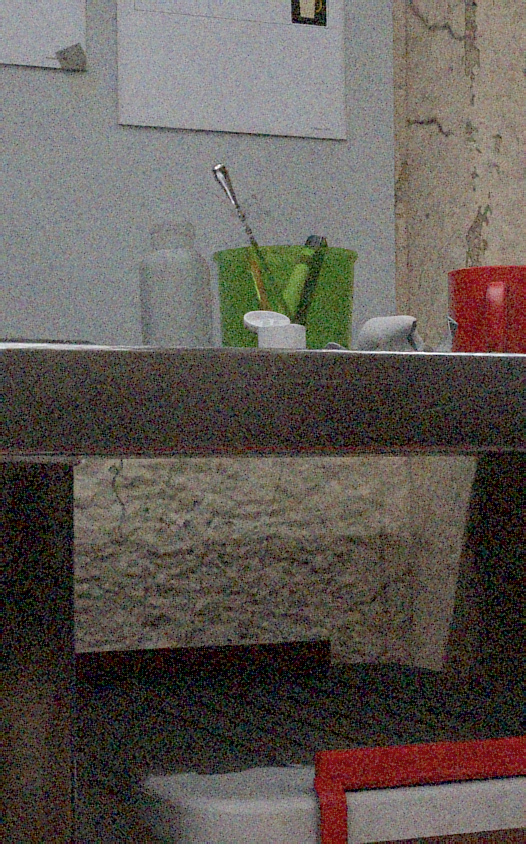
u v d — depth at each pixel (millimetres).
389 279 1552
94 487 1435
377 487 1547
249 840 683
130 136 1451
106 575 1438
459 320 1234
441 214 1504
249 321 948
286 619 1507
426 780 715
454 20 1483
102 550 1437
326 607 1524
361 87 1544
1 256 1401
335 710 939
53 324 1419
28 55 1412
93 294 1434
